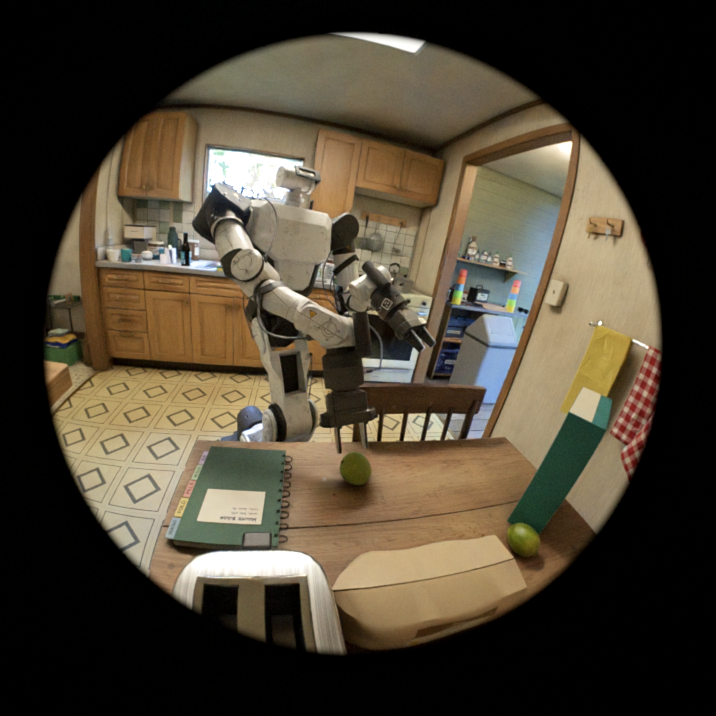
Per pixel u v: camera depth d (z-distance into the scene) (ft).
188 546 1.263
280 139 7.349
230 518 1.425
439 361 9.843
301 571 0.775
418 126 6.759
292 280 2.850
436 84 4.627
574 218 3.698
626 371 2.902
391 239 9.070
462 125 6.161
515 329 9.484
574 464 1.391
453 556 1.132
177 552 1.219
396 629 0.833
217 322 7.038
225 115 6.793
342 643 0.590
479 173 8.752
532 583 1.274
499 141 5.310
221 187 2.246
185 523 1.333
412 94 5.211
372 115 6.576
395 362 8.332
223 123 6.868
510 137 4.974
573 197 3.687
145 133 5.699
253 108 6.835
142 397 6.008
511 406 4.799
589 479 3.191
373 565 1.061
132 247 6.686
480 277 10.245
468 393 2.567
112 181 5.795
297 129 7.330
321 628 0.622
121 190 6.085
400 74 4.520
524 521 1.630
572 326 3.736
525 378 4.548
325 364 1.826
